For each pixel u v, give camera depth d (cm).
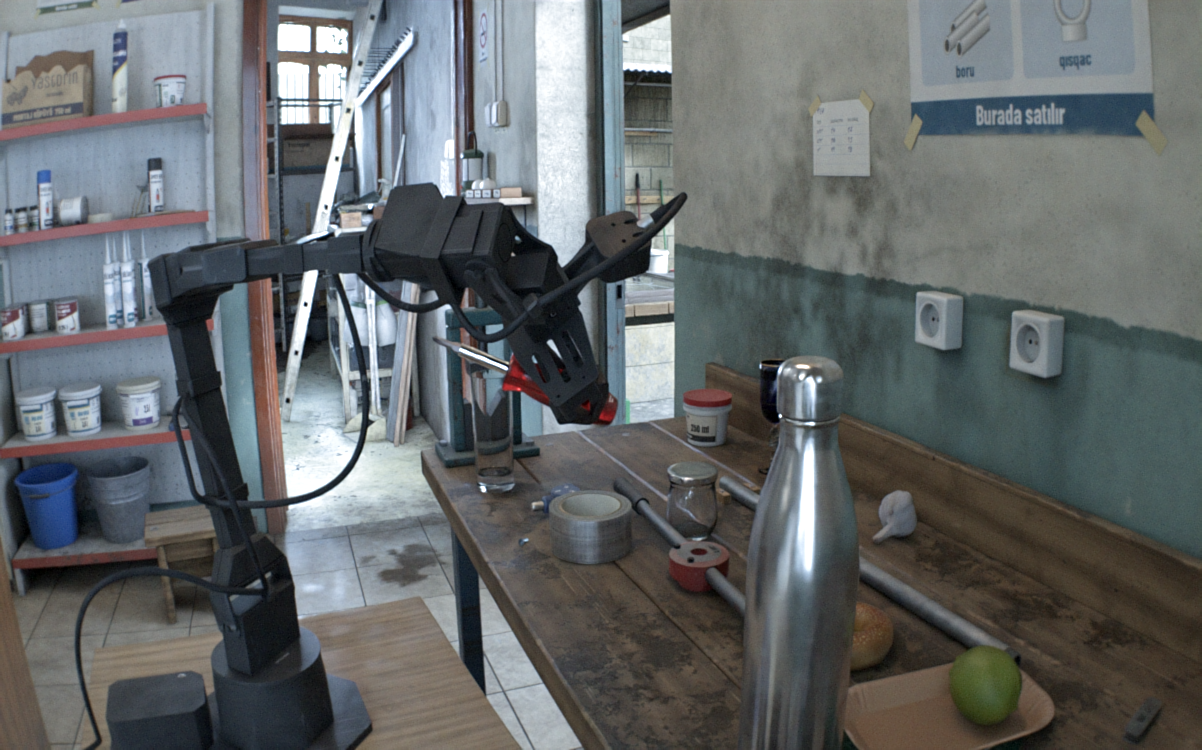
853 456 123.8
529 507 121.2
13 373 285.5
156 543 253.9
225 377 327.8
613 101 273.2
